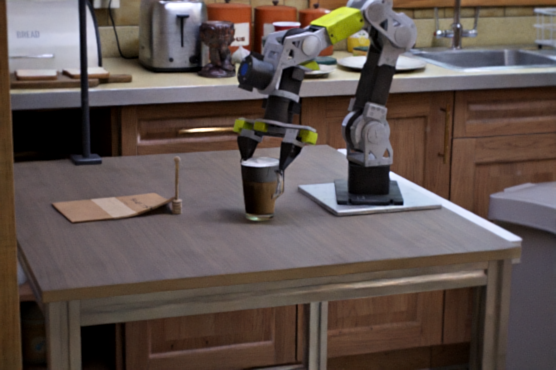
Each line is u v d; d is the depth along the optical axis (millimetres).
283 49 2161
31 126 3467
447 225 2171
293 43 2185
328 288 1963
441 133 3277
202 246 2022
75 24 3188
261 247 2020
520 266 3185
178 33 3167
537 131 3377
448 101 3262
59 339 1821
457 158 3312
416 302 3385
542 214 3076
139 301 1849
